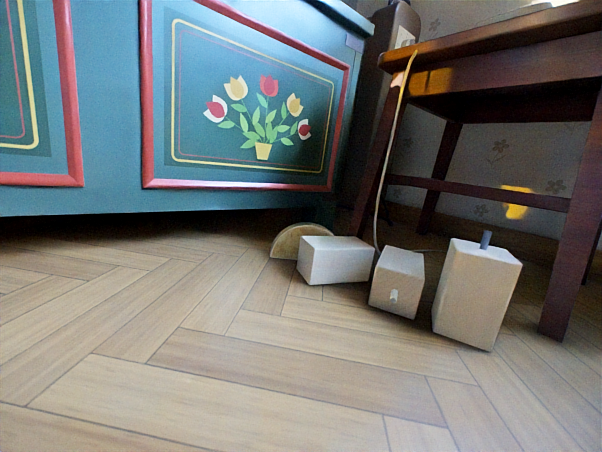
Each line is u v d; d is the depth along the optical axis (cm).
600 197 30.3
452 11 77.1
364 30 57.3
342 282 40.8
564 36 33.6
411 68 48.7
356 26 55.9
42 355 21.5
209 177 46.1
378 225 85.0
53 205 34.3
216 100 43.3
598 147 30.5
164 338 24.9
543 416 21.8
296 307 32.8
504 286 27.4
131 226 54.6
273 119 50.8
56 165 33.5
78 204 35.9
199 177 45.0
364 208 55.6
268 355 24.4
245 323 28.5
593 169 30.8
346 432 18.4
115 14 33.2
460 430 19.6
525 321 36.6
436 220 82.2
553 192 62.4
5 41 28.4
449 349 28.6
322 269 38.8
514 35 34.7
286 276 40.8
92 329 24.9
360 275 41.6
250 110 47.4
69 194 35.0
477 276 28.3
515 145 67.4
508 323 35.5
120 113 36.1
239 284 36.6
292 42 48.6
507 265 27.0
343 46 56.7
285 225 70.6
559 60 33.9
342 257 39.4
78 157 34.1
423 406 21.2
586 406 23.4
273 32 45.8
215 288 34.8
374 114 71.4
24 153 31.4
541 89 52.6
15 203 32.1
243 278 38.5
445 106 62.0
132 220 58.5
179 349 23.8
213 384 20.8
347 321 31.2
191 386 20.4
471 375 25.2
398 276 33.0
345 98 61.1
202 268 40.0
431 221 83.5
